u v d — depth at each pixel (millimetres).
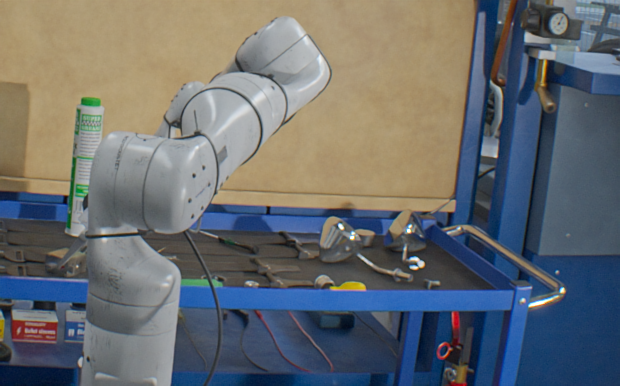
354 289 1880
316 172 2380
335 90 2372
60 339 2574
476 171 2421
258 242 2210
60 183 2290
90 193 1198
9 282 1767
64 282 1780
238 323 2793
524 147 2317
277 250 2163
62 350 2509
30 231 2138
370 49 2377
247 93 1377
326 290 1846
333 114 2376
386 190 2407
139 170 1181
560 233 2292
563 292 1925
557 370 2342
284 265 2077
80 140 2131
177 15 2311
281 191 2372
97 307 1204
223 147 1269
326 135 2377
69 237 2132
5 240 2059
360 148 2391
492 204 2366
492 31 2401
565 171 2282
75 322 2563
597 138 2288
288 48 1557
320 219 2317
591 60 2373
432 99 2406
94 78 2296
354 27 2368
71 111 2295
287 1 2342
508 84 2348
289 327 2791
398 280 2025
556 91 2283
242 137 1321
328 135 2378
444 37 2399
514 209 2325
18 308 2749
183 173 1177
